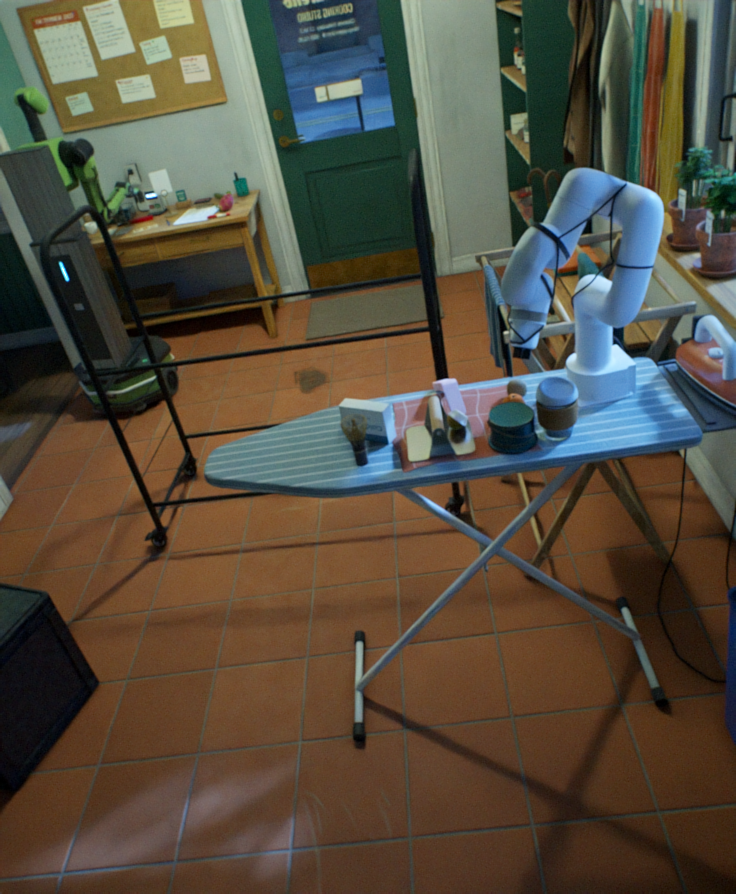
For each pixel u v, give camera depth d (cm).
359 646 231.8
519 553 258.0
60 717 226.9
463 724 205.9
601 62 272.9
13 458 379.3
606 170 291.5
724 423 156.3
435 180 451.5
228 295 467.8
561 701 206.3
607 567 245.3
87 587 283.3
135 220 432.6
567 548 256.2
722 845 168.2
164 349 399.5
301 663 233.9
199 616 259.5
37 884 188.6
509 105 424.6
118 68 415.9
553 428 155.9
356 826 186.7
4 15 402.1
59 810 205.2
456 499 274.9
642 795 180.8
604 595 235.5
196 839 191.2
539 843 175.5
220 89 421.7
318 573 267.3
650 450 153.5
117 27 404.6
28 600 217.2
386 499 296.7
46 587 287.6
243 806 196.6
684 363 170.9
